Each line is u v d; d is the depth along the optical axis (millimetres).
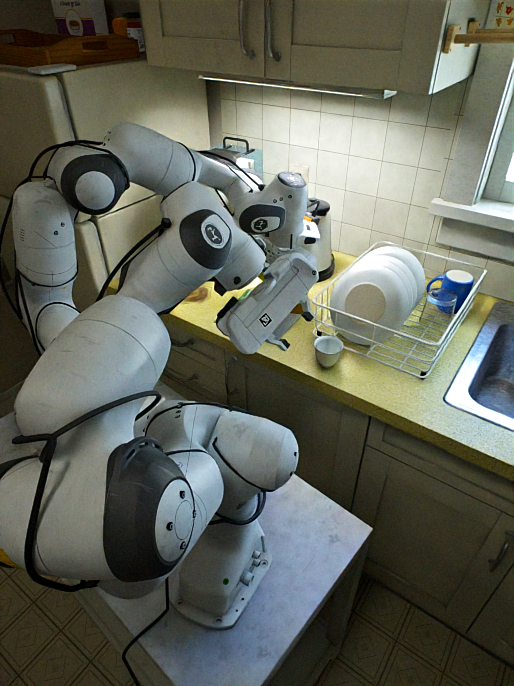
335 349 1119
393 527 1282
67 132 1194
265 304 785
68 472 395
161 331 491
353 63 961
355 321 1129
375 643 1446
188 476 559
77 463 397
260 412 1376
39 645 1449
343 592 1126
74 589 460
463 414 988
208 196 713
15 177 1392
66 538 372
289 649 826
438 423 968
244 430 691
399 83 929
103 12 1488
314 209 1246
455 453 950
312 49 995
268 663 784
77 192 798
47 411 383
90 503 374
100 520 368
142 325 469
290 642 809
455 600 1274
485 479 1001
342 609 1175
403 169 1321
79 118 1207
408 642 1448
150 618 842
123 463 384
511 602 1143
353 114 1324
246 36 1066
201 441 686
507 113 1171
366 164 1377
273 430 696
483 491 1011
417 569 1318
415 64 895
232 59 1116
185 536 398
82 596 1434
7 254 1711
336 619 1228
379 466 1172
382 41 915
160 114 1417
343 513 1006
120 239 1463
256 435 684
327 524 986
